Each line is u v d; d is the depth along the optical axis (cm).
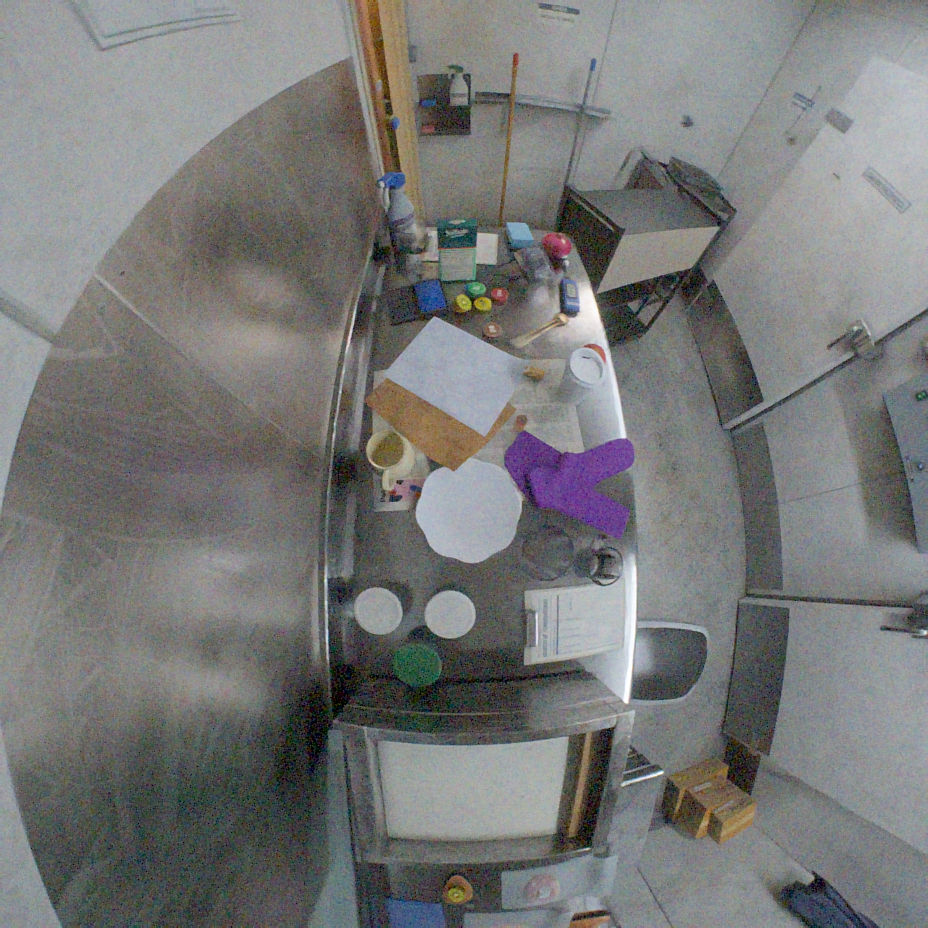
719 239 133.7
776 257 88.0
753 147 75.3
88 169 5.9
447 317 71.8
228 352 25.8
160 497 17.3
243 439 29.5
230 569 25.5
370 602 48.3
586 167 137.6
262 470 33.3
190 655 17.0
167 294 16.2
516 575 55.8
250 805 15.3
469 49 73.0
